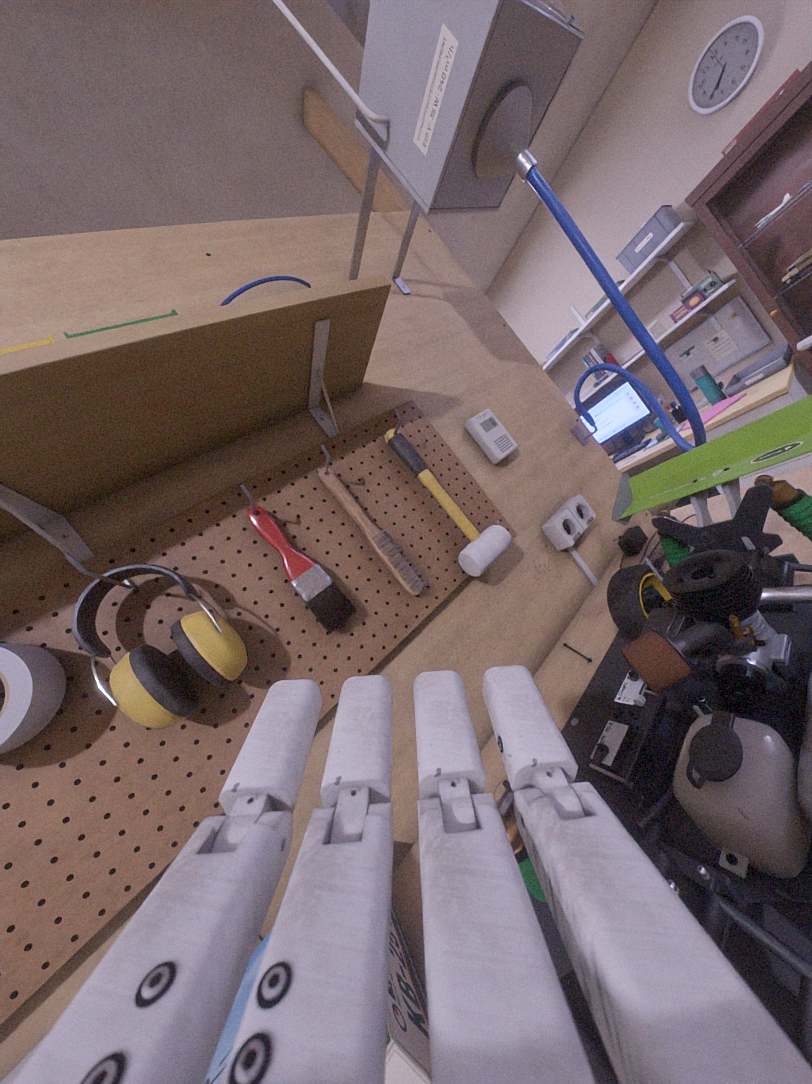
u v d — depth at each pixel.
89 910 0.299
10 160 0.647
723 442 0.356
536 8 0.321
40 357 0.247
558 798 0.056
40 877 0.293
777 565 0.324
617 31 1.286
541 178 0.420
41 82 0.596
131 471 0.409
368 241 0.759
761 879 0.164
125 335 0.278
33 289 0.444
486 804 0.054
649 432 2.218
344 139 0.860
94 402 0.301
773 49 1.176
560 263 2.086
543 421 0.836
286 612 0.448
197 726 0.374
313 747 0.435
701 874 0.159
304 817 0.409
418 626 0.545
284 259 0.642
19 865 0.289
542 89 0.405
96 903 0.302
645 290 1.871
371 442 0.579
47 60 0.581
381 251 0.768
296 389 0.498
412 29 0.351
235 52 0.721
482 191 0.494
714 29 1.234
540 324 2.402
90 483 0.380
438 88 0.367
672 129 1.457
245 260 0.604
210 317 0.316
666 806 0.194
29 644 0.334
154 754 0.351
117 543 0.408
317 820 0.052
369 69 0.403
